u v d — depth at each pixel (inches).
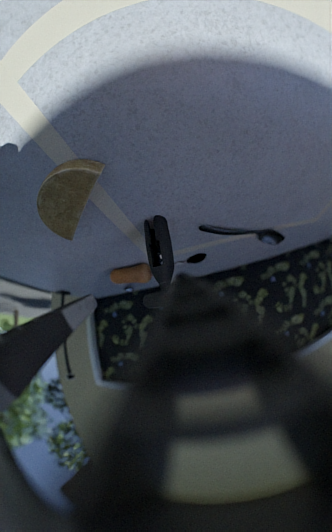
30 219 5.65
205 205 8.49
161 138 4.09
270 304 20.47
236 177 6.34
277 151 4.25
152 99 2.41
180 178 6.27
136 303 27.35
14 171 2.64
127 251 12.53
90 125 2.79
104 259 13.10
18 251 7.72
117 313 28.06
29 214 5.30
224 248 15.64
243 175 6.18
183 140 4.27
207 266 21.07
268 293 21.24
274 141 3.73
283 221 11.22
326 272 17.63
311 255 20.40
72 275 15.27
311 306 17.33
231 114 2.94
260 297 21.60
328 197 6.80
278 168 5.33
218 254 17.13
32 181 3.71
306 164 4.41
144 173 5.66
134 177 5.76
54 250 9.50
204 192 7.38
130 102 2.38
